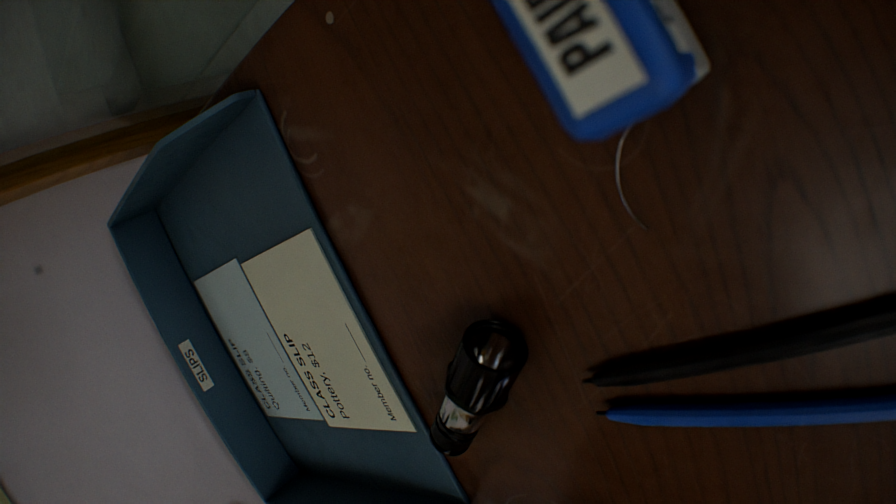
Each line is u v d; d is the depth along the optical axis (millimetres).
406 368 300
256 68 274
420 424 308
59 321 365
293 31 245
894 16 105
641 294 193
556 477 264
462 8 188
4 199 324
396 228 258
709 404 188
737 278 167
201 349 429
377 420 333
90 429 362
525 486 282
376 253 274
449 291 254
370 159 249
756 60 137
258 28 582
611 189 184
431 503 333
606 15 92
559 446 253
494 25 184
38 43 374
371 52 222
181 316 422
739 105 146
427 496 342
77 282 385
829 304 149
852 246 138
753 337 171
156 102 464
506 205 214
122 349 403
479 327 233
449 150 220
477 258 235
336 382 343
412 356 292
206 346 433
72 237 389
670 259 181
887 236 130
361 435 359
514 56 185
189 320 427
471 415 236
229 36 548
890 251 130
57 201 384
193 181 359
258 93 276
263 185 304
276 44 256
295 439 438
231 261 366
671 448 212
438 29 198
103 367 385
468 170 218
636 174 176
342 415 359
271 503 422
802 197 144
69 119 392
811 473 173
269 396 427
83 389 367
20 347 334
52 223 377
